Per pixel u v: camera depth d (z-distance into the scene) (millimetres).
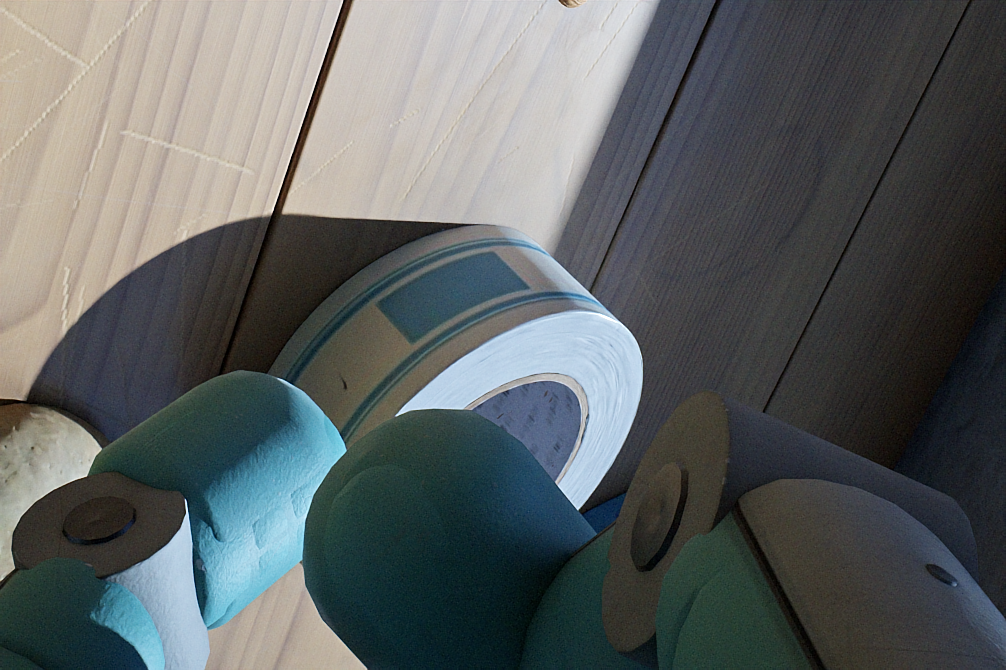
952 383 852
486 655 143
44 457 431
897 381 796
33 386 442
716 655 102
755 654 99
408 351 475
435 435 149
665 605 114
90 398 458
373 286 495
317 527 149
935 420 859
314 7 432
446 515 143
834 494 113
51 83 393
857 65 617
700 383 674
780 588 103
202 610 181
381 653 144
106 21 393
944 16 637
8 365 432
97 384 457
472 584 141
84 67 396
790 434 123
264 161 451
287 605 574
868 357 761
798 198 643
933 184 708
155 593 172
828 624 96
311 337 492
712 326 655
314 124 455
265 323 487
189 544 178
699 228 609
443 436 149
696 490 120
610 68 524
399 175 489
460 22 470
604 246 576
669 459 129
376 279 497
